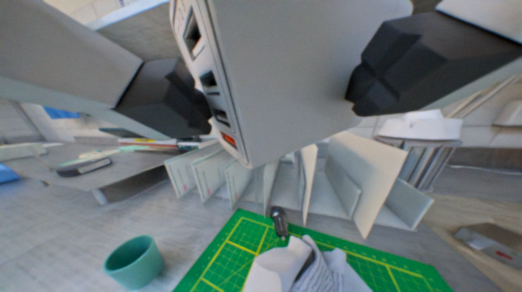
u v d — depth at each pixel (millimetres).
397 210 223
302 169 280
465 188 301
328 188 311
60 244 195
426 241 181
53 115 889
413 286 134
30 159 668
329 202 261
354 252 168
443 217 220
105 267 125
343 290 129
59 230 220
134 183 376
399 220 212
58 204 291
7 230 224
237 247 180
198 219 234
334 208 244
